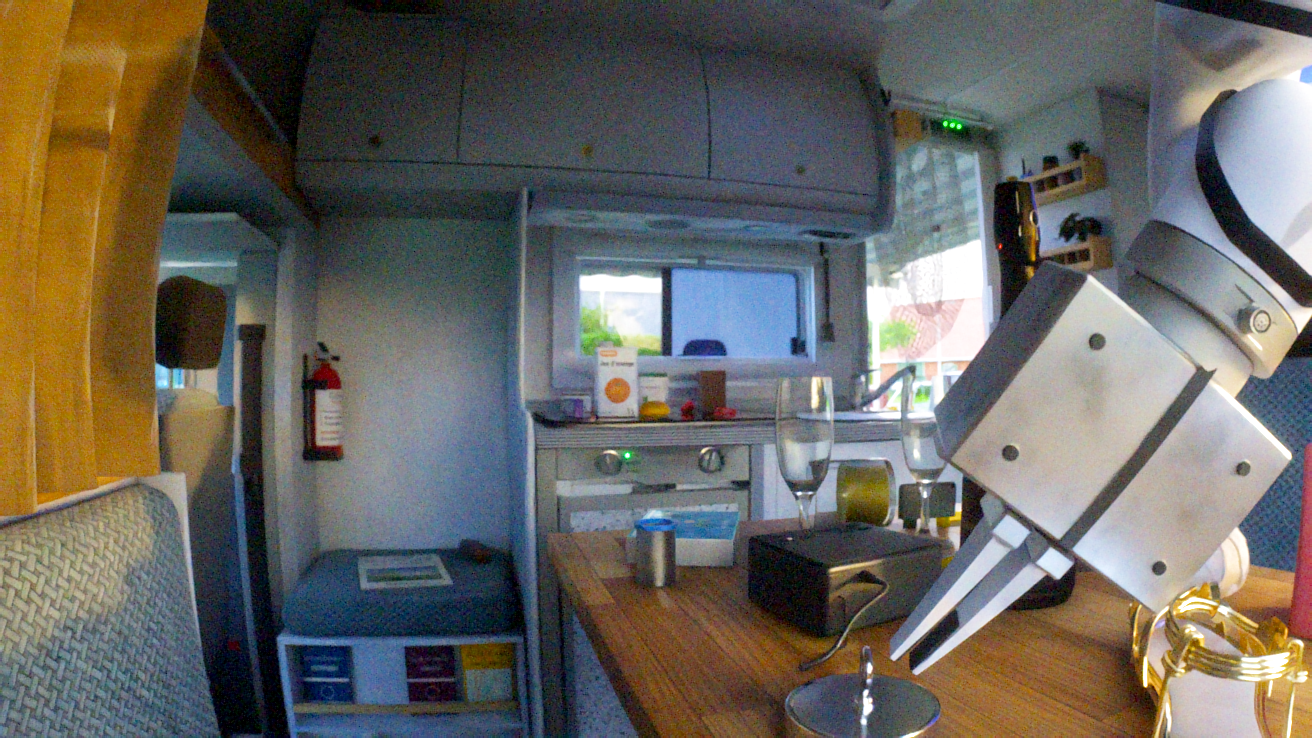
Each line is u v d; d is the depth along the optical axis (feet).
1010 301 1.617
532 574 4.342
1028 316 0.810
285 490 4.885
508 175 5.263
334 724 4.206
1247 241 0.606
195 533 3.748
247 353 4.824
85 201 1.057
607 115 5.452
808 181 5.945
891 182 6.009
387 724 4.317
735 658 1.328
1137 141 6.416
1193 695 0.824
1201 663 0.655
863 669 0.954
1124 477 0.719
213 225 3.951
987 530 0.873
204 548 3.909
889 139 6.013
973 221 11.898
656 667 1.287
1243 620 0.793
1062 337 0.717
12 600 1.011
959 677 1.154
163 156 1.300
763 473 4.837
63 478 1.003
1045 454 0.745
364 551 5.648
